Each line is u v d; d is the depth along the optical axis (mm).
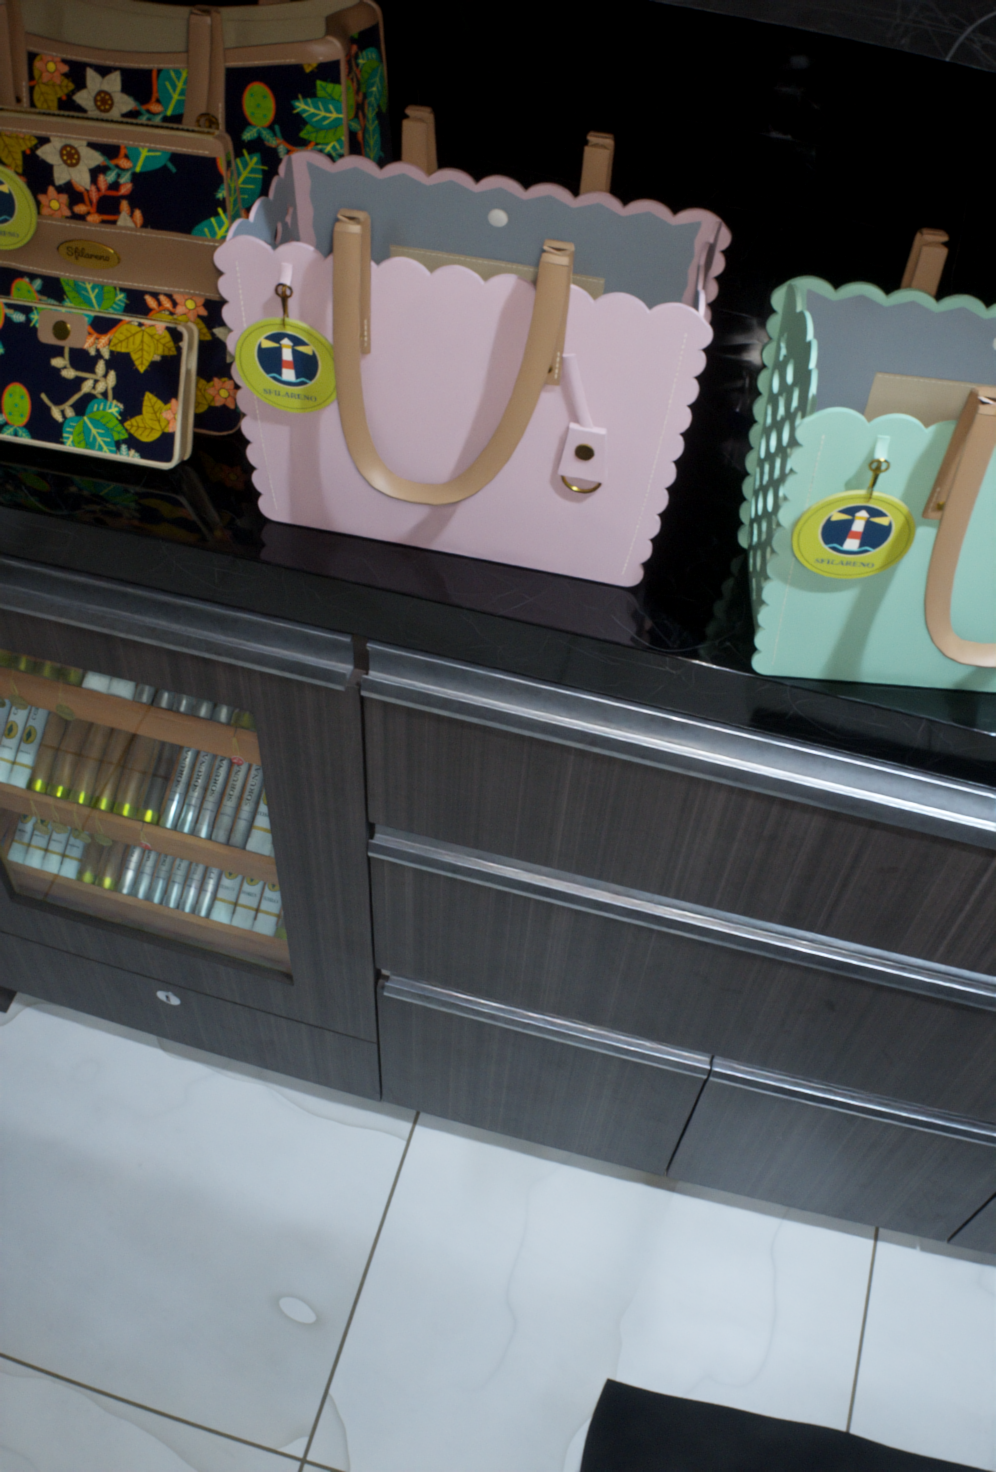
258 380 877
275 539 979
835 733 947
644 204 863
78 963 1556
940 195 1029
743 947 1149
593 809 1062
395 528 969
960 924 1055
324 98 919
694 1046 1316
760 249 1113
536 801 1073
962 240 1054
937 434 737
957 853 989
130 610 1047
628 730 1004
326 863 1228
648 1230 1638
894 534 792
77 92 953
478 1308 1563
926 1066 1237
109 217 924
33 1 1008
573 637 942
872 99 984
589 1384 1512
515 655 972
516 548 960
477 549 969
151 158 885
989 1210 1451
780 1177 1509
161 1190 1625
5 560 1032
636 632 943
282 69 908
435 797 1105
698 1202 1665
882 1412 1504
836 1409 1505
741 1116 1410
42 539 1007
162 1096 1705
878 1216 1532
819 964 1141
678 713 976
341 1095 1726
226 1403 1467
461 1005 1370
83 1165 1636
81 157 894
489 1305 1566
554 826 1093
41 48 933
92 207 920
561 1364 1526
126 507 992
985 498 773
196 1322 1524
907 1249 1636
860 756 962
